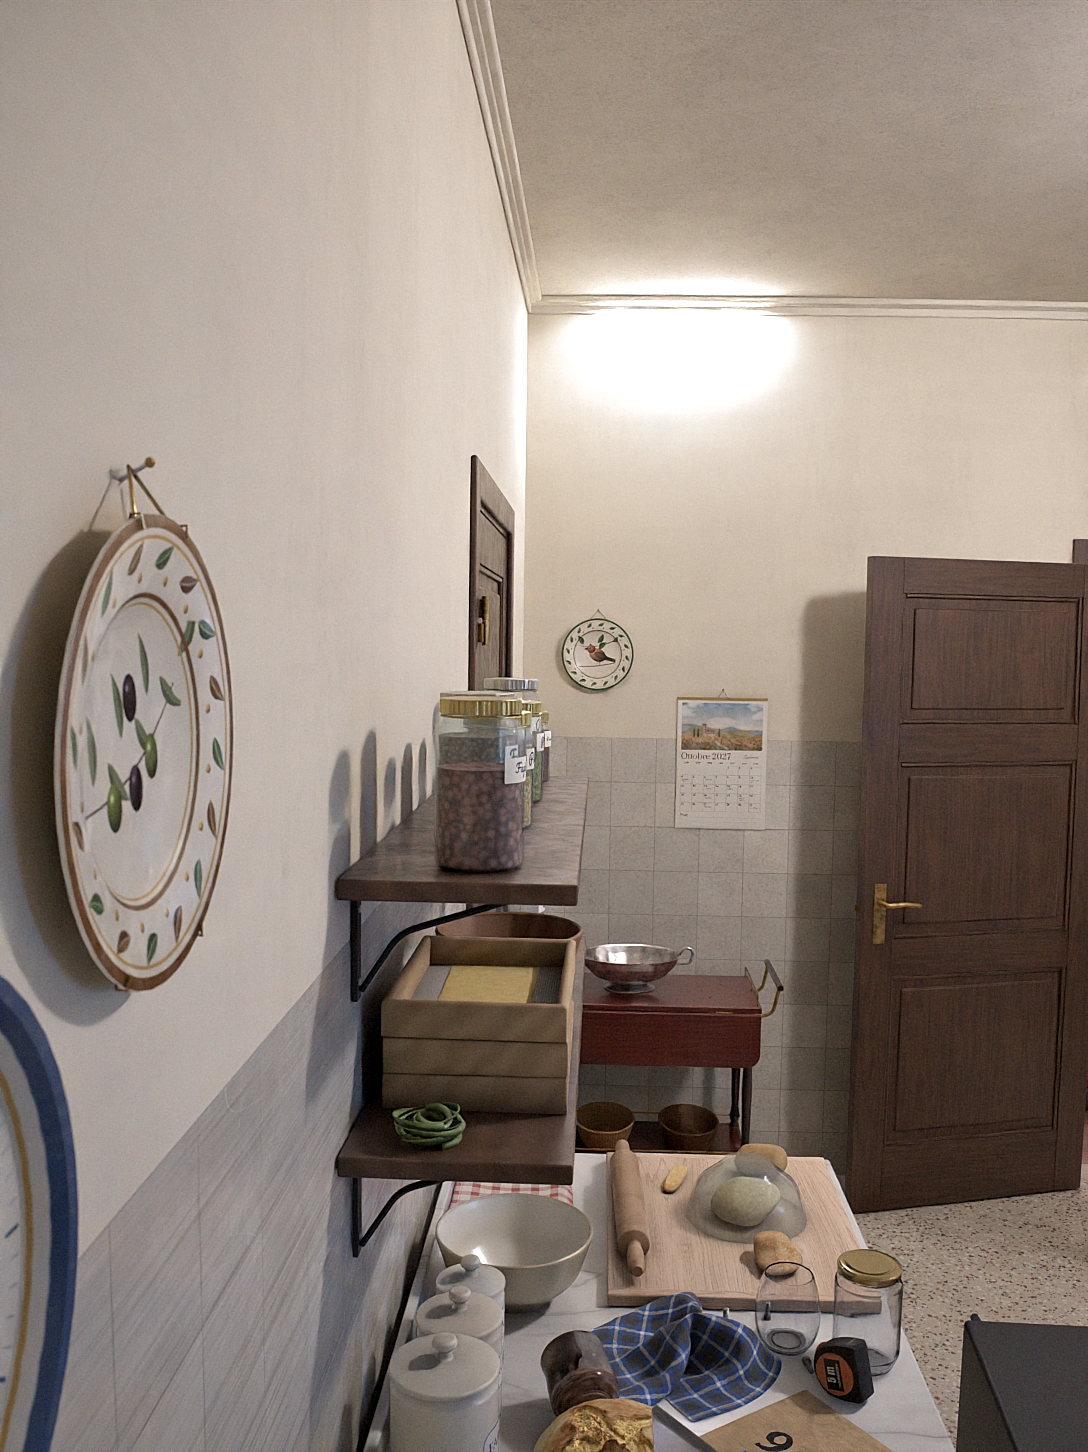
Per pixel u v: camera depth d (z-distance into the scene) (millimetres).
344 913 1275
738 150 2751
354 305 1267
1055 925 3956
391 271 1479
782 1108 4155
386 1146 1271
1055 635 3871
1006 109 2494
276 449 978
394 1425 1287
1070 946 3959
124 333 661
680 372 4002
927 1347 3114
